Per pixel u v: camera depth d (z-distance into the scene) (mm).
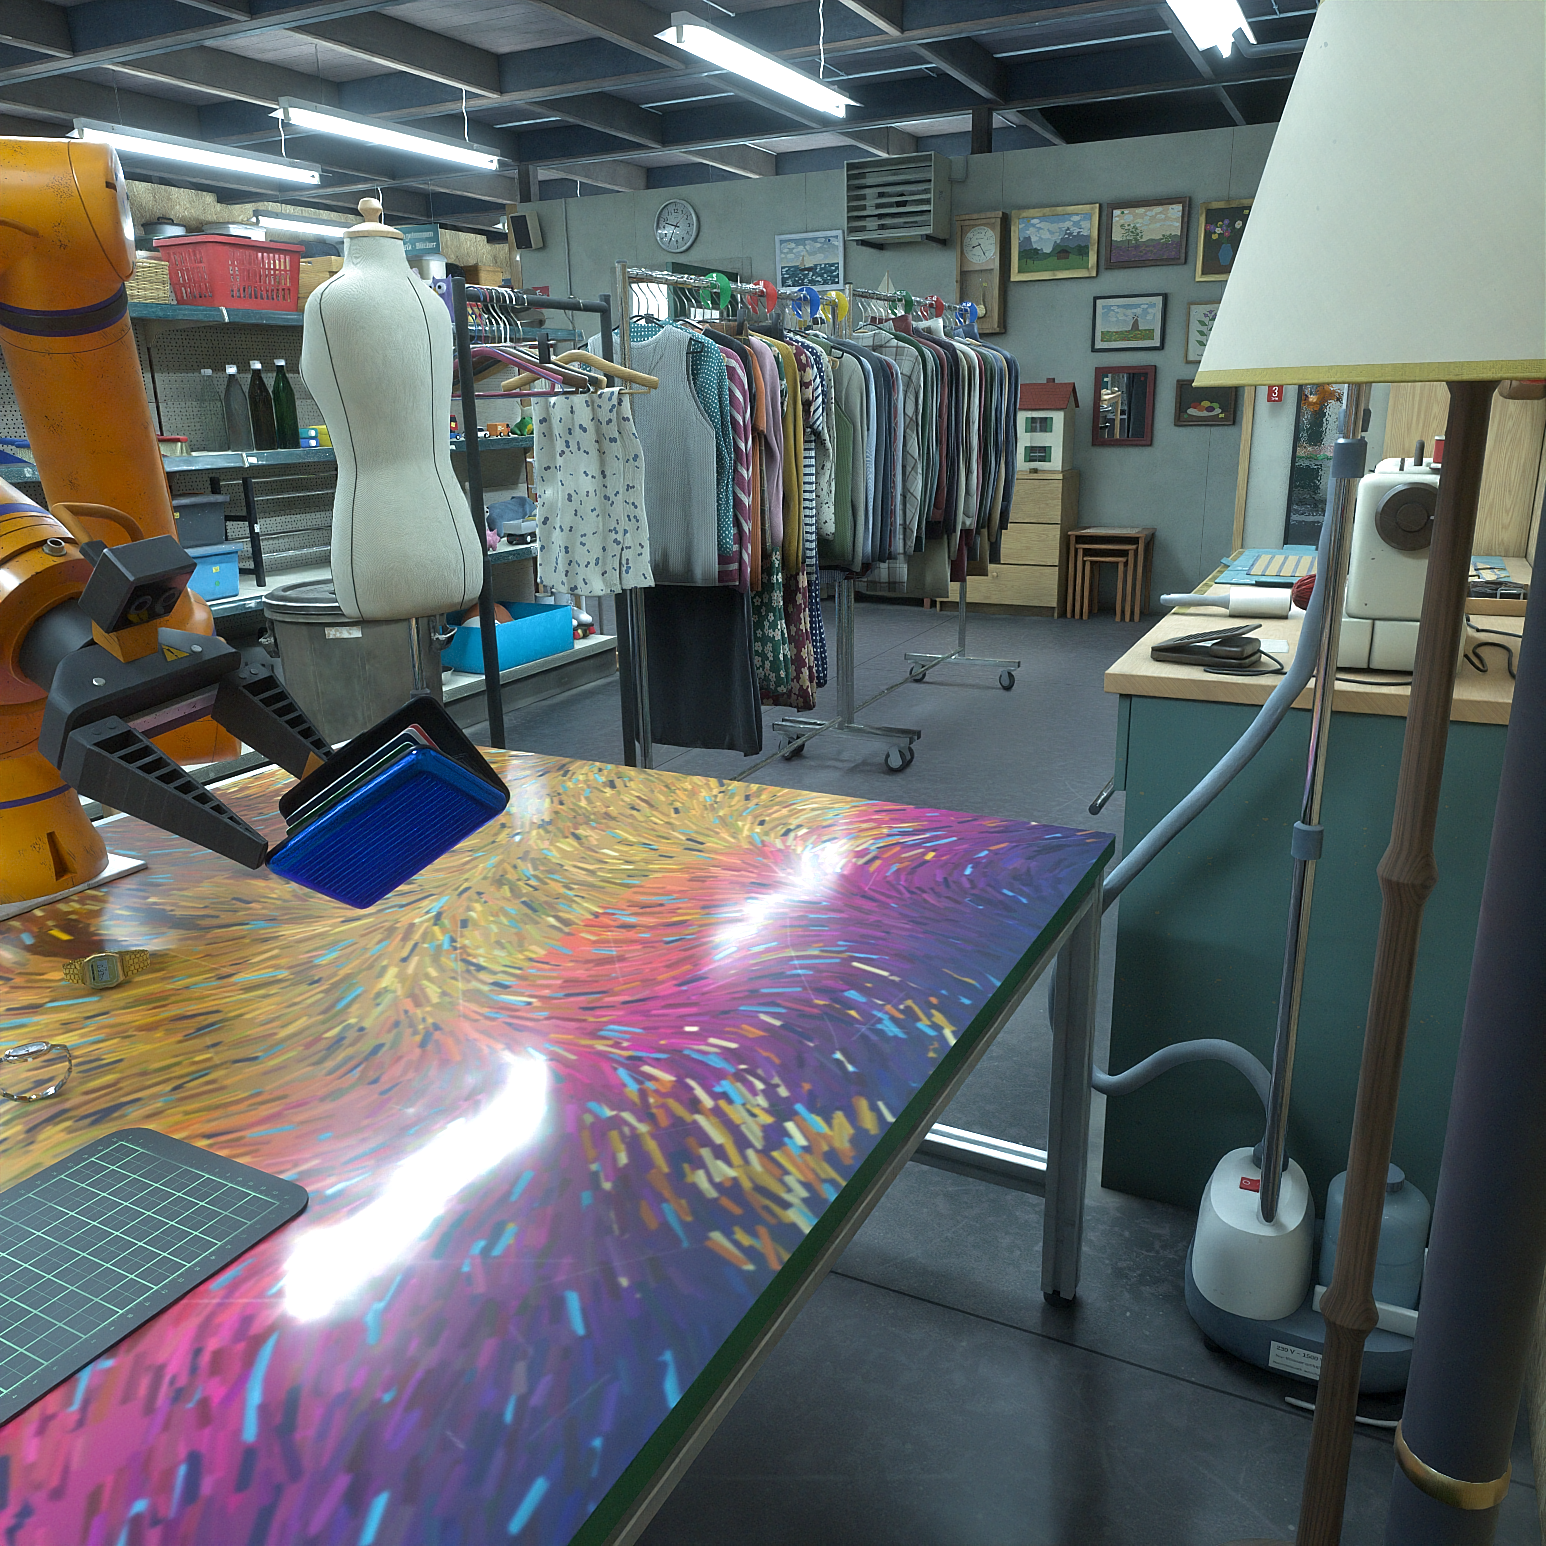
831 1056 1110
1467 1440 375
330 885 655
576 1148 981
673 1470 759
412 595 2305
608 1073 1090
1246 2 6124
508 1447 702
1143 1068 1858
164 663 670
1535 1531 1452
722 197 7986
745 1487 1534
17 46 5998
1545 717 317
